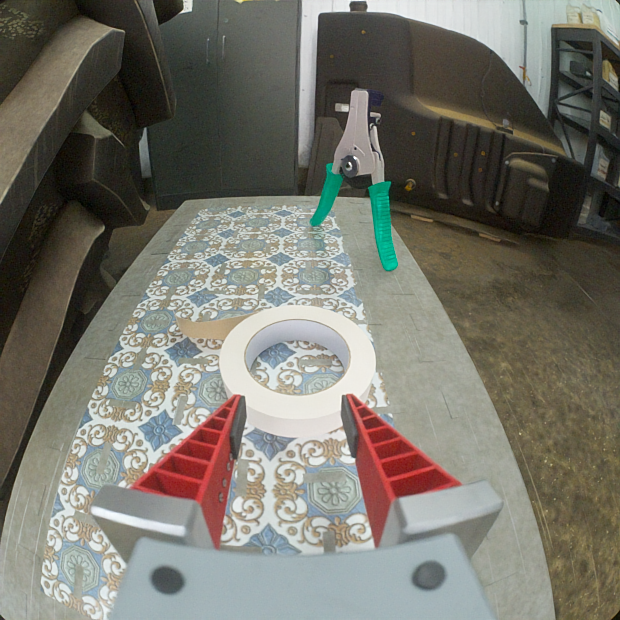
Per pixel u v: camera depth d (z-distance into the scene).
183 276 0.284
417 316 0.245
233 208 0.430
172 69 1.301
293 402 0.156
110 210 0.425
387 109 1.471
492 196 1.523
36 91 0.149
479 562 0.096
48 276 0.298
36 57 0.134
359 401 0.130
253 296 0.261
